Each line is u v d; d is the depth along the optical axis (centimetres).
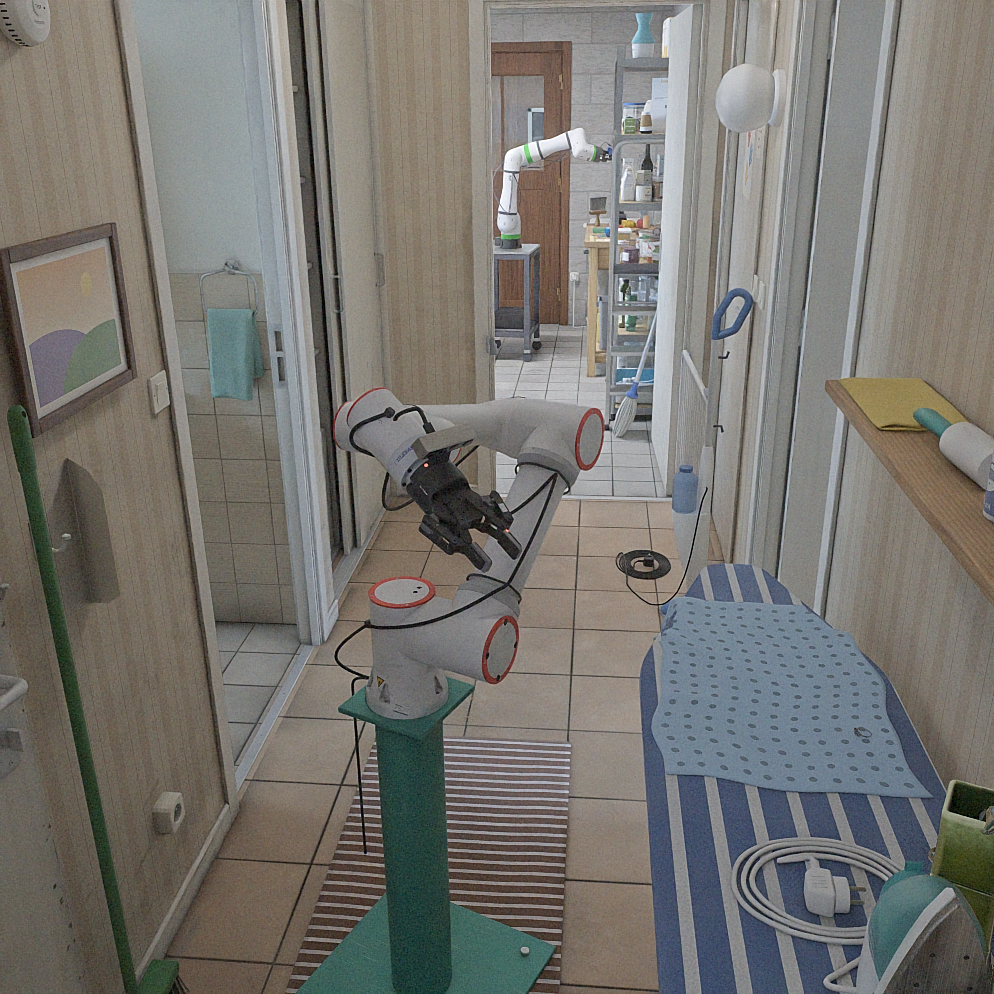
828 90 253.6
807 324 273.0
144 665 202.7
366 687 178.1
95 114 177.5
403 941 194.0
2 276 147.1
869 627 177.2
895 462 116.0
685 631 164.0
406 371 440.4
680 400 428.2
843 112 252.4
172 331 209.4
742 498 329.9
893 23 168.4
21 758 129.3
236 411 322.2
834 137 254.8
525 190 779.1
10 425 143.0
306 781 268.4
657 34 728.8
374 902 226.4
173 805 209.1
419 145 404.4
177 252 304.6
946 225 143.1
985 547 93.8
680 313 427.0
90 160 176.2
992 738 122.4
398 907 191.3
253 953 214.0
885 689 147.1
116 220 186.2
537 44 737.7
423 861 186.4
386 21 388.5
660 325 492.2
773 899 109.0
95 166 178.0
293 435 308.0
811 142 260.3
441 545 130.4
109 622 187.4
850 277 267.0
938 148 147.3
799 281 273.6
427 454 130.2
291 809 257.7
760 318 302.8
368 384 412.8
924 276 152.1
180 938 218.2
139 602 199.7
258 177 281.2
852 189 258.8
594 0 378.7
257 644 337.0
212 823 242.0
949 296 141.2
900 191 165.3
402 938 193.9
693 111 396.9
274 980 207.4
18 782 129.9
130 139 191.1
